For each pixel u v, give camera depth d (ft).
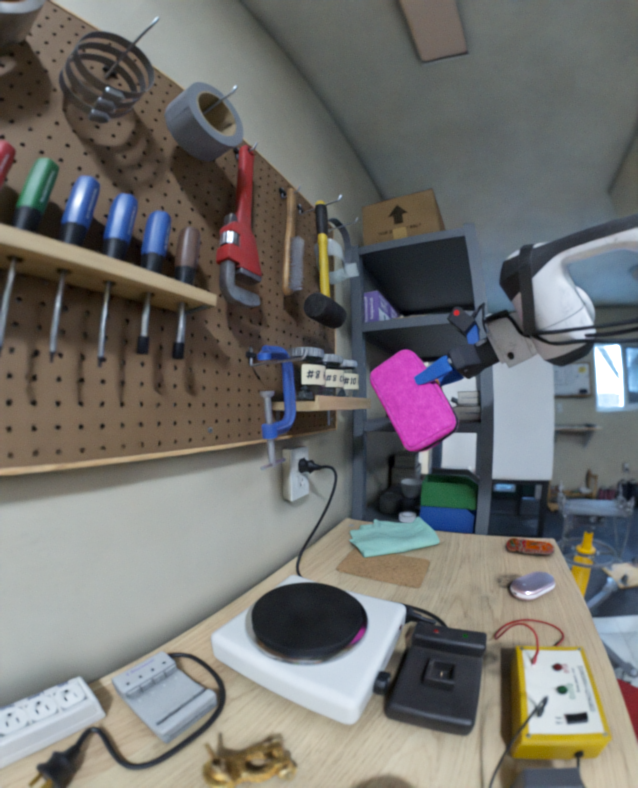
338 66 2.279
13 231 0.499
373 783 0.434
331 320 1.957
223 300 1.485
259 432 1.736
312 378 1.758
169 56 1.007
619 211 3.222
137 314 1.059
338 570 1.860
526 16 1.137
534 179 3.722
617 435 8.606
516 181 3.894
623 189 2.862
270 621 1.034
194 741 0.562
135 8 0.688
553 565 1.543
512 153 3.284
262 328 1.772
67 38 0.471
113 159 0.864
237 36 1.437
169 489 1.262
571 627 0.938
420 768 0.466
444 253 3.077
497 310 11.084
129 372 1.035
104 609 0.884
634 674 1.600
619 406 8.758
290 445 2.159
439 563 1.863
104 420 0.939
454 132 3.142
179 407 1.247
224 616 1.327
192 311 1.224
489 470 2.366
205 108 1.036
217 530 1.500
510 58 1.734
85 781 0.276
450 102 2.627
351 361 2.281
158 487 1.211
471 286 3.958
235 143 1.109
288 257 1.827
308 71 2.356
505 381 6.480
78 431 0.850
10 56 0.332
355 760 0.530
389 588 1.616
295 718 0.718
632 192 2.645
